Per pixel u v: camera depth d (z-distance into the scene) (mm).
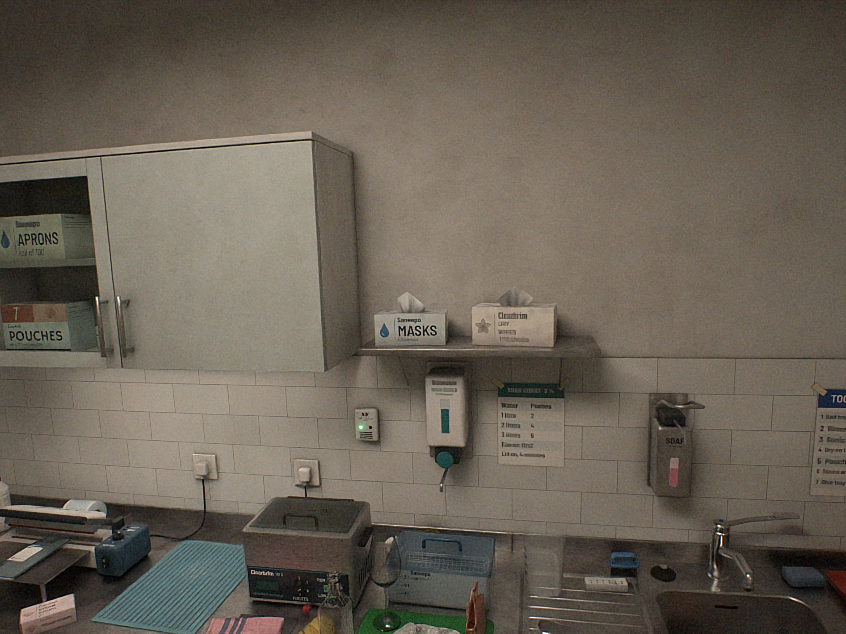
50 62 1724
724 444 1501
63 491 1946
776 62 1353
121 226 1410
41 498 1964
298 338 1362
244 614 1396
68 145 1754
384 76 1538
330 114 1581
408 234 1589
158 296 1419
